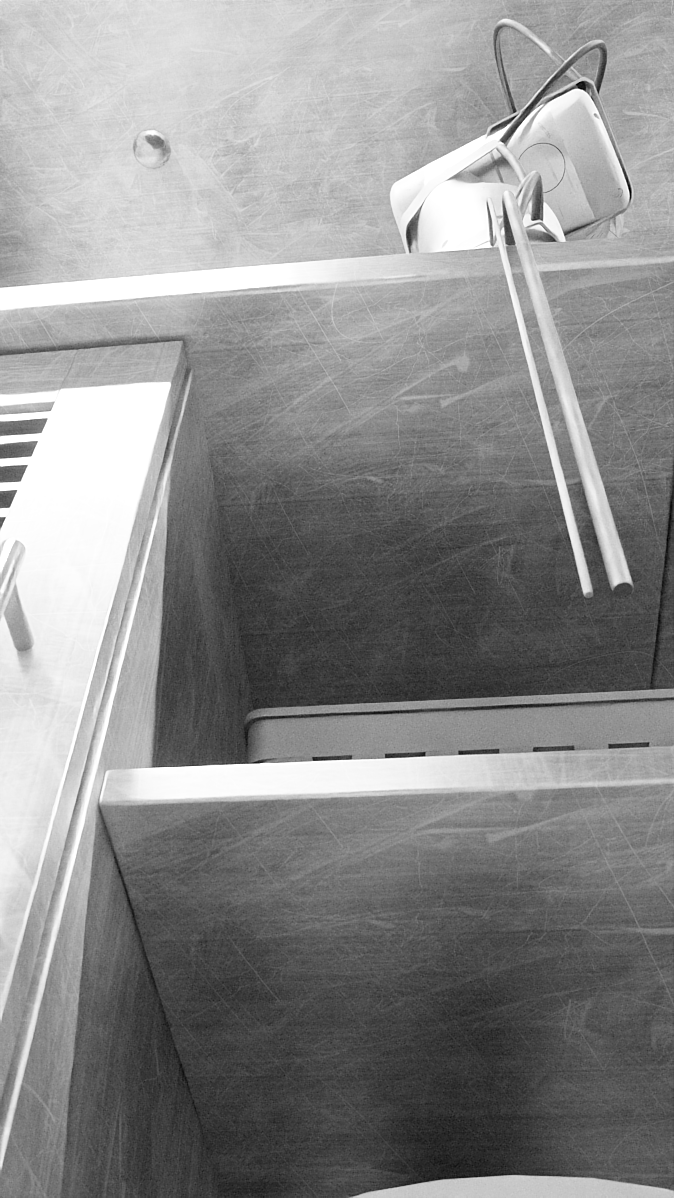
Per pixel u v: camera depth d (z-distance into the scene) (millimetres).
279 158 1766
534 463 794
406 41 1654
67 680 490
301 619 889
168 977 553
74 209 1828
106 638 518
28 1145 374
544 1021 564
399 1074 599
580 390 758
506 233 743
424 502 818
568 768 466
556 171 1011
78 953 440
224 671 814
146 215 1830
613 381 753
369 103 1710
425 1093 610
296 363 755
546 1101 611
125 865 501
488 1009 559
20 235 1858
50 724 470
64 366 730
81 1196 426
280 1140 649
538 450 788
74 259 1880
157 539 620
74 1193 418
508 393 762
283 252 1860
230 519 834
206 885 507
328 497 819
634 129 1717
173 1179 573
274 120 1731
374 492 814
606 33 1636
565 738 596
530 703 614
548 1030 568
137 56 1681
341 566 856
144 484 610
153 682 592
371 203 1804
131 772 489
